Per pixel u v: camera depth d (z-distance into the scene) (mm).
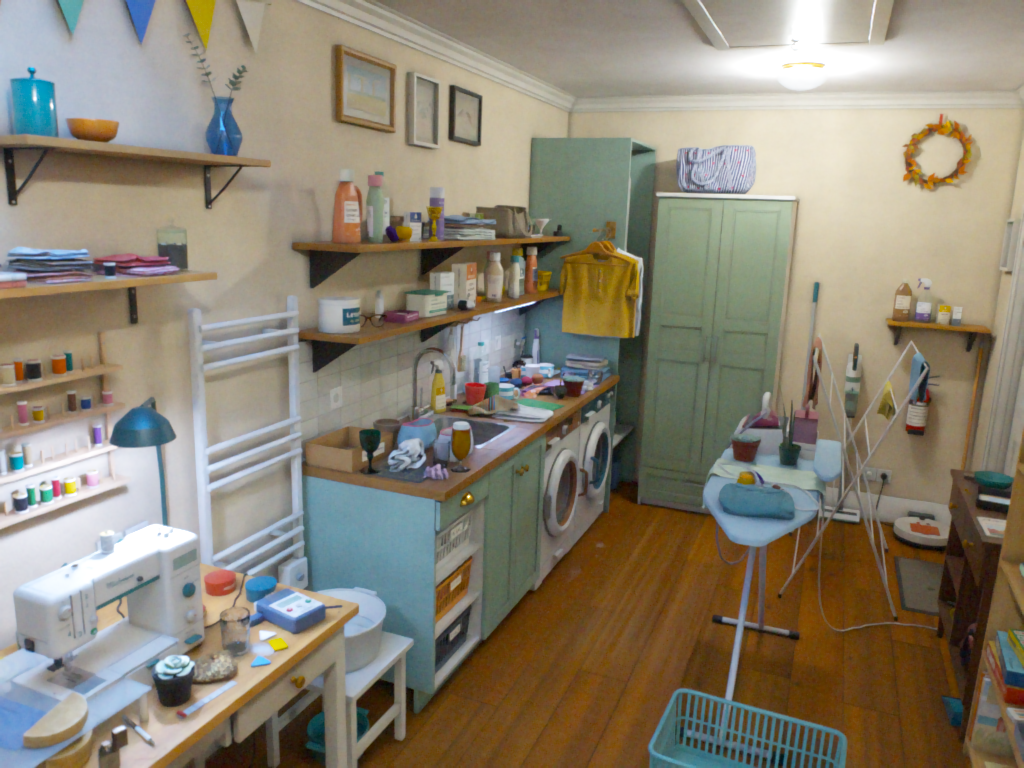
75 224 1993
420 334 3738
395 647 2681
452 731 2849
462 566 3081
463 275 3695
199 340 2338
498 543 3317
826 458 2918
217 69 2376
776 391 5035
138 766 1529
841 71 3991
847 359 4940
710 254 4704
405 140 3429
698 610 3800
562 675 3224
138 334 2218
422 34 3368
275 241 2716
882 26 3000
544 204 4807
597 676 3225
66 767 1488
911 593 4023
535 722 2916
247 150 2537
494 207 4231
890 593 4032
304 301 2904
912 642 3557
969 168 4493
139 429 1810
